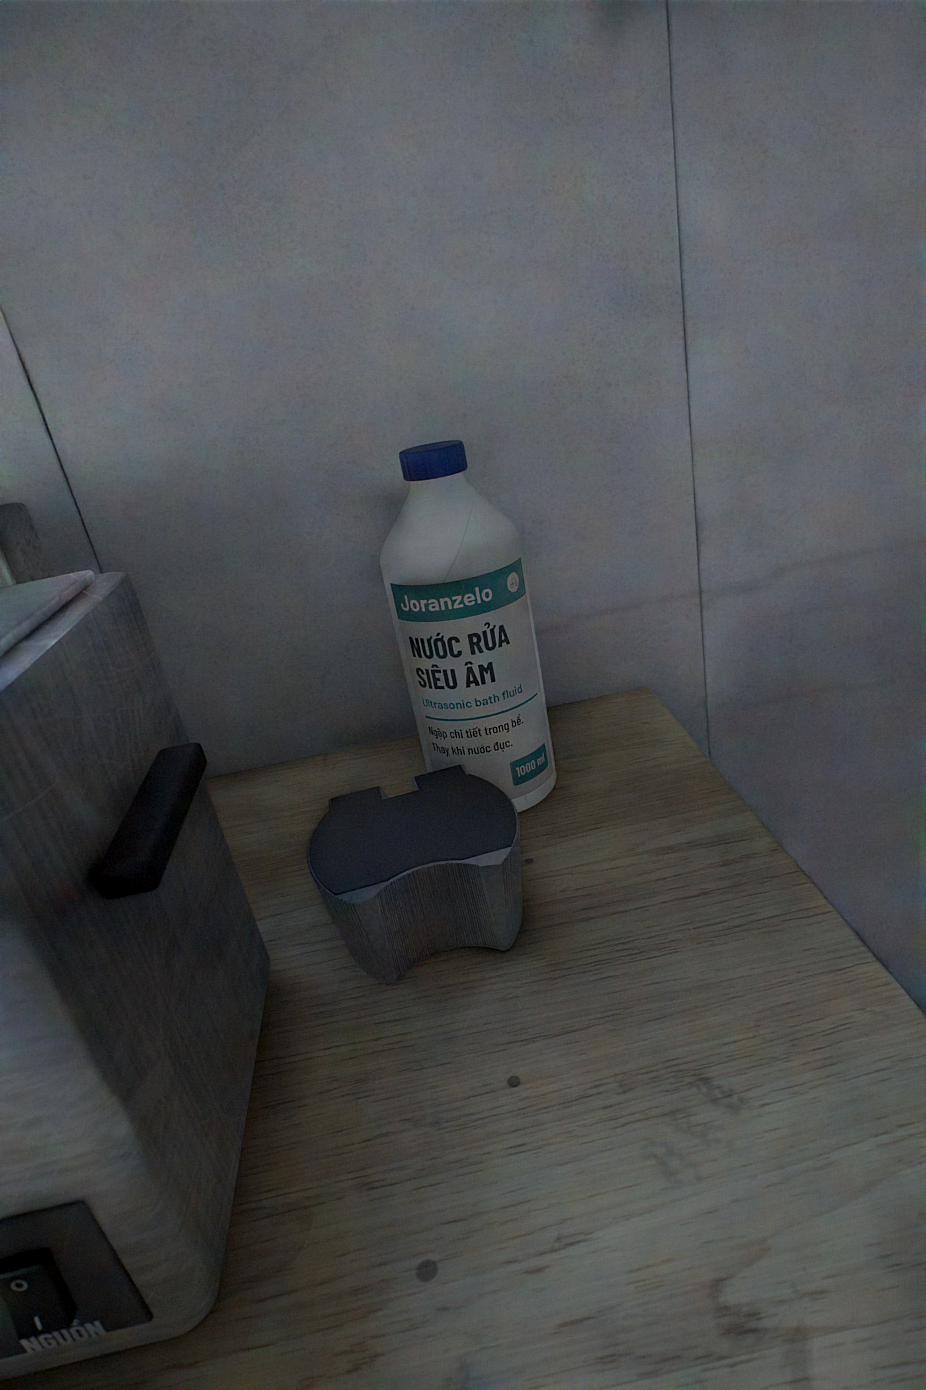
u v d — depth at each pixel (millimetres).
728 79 522
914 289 589
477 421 590
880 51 526
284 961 448
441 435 591
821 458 633
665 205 547
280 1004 418
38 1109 219
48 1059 215
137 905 278
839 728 739
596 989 391
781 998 367
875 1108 311
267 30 483
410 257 541
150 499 584
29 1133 222
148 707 328
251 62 488
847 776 763
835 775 761
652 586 660
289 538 608
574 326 571
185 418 565
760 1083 329
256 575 616
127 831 268
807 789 763
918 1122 303
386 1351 264
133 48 479
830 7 513
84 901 241
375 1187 317
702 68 518
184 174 507
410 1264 287
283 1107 359
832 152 546
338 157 513
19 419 552
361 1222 305
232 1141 319
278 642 640
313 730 675
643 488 625
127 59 481
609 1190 300
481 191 530
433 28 492
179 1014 294
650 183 540
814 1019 353
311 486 594
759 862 456
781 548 660
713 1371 244
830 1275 262
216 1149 301
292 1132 346
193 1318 267
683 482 627
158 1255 252
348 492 599
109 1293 251
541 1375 251
